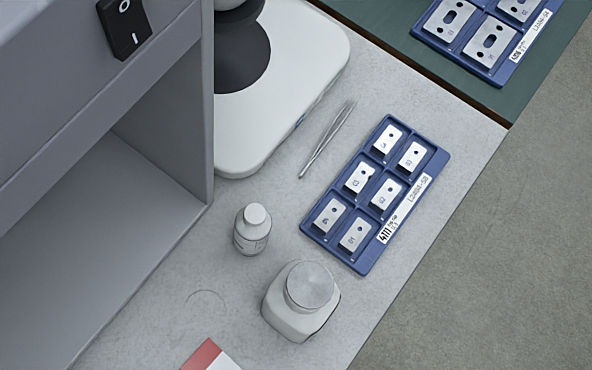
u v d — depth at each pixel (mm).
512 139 1610
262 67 730
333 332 639
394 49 786
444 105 752
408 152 721
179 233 655
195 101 470
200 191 643
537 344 1400
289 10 767
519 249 1489
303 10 768
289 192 701
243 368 623
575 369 1380
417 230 687
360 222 684
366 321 645
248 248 639
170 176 676
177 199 671
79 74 292
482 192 1547
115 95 336
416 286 1446
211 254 670
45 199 667
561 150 1600
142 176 681
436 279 1454
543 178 1567
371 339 1394
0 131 268
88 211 663
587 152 1600
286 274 589
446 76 769
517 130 1621
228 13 622
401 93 758
